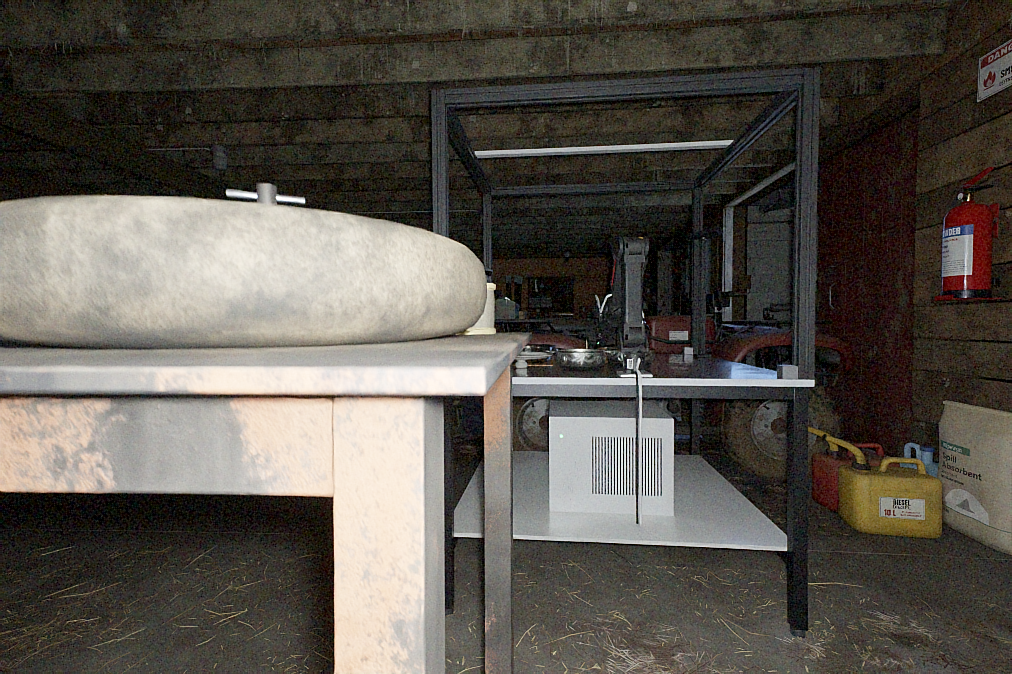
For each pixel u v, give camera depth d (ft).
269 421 0.697
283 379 0.574
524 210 18.456
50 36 7.184
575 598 5.004
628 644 4.294
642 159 12.970
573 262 31.721
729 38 7.718
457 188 14.707
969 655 4.218
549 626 4.551
